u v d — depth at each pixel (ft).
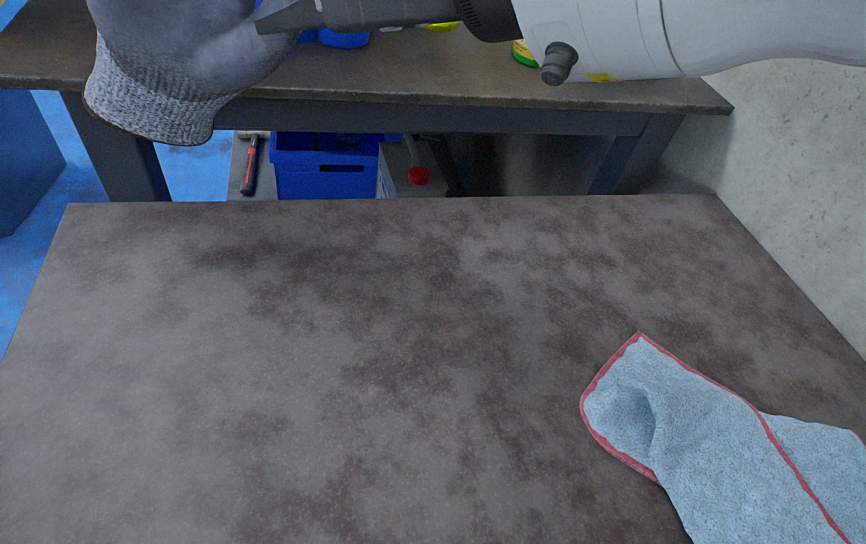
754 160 1.824
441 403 1.143
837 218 1.550
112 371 1.068
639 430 1.159
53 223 4.450
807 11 0.381
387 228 1.516
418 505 0.982
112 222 1.354
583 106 1.697
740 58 0.466
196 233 1.376
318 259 1.384
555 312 1.392
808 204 1.637
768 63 1.748
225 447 0.998
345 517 0.946
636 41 0.468
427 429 1.094
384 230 1.508
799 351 1.443
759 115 1.794
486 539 0.960
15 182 4.264
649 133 2.033
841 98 1.518
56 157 4.791
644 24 0.447
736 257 1.701
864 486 1.150
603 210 1.762
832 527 1.050
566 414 1.176
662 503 1.066
